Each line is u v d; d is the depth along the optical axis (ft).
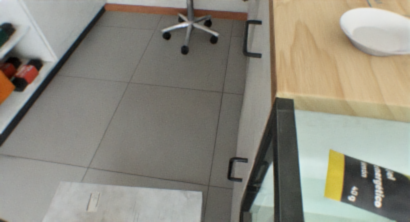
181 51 5.716
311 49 1.116
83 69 5.529
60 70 5.516
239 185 2.320
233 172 3.956
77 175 3.934
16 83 4.493
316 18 1.280
